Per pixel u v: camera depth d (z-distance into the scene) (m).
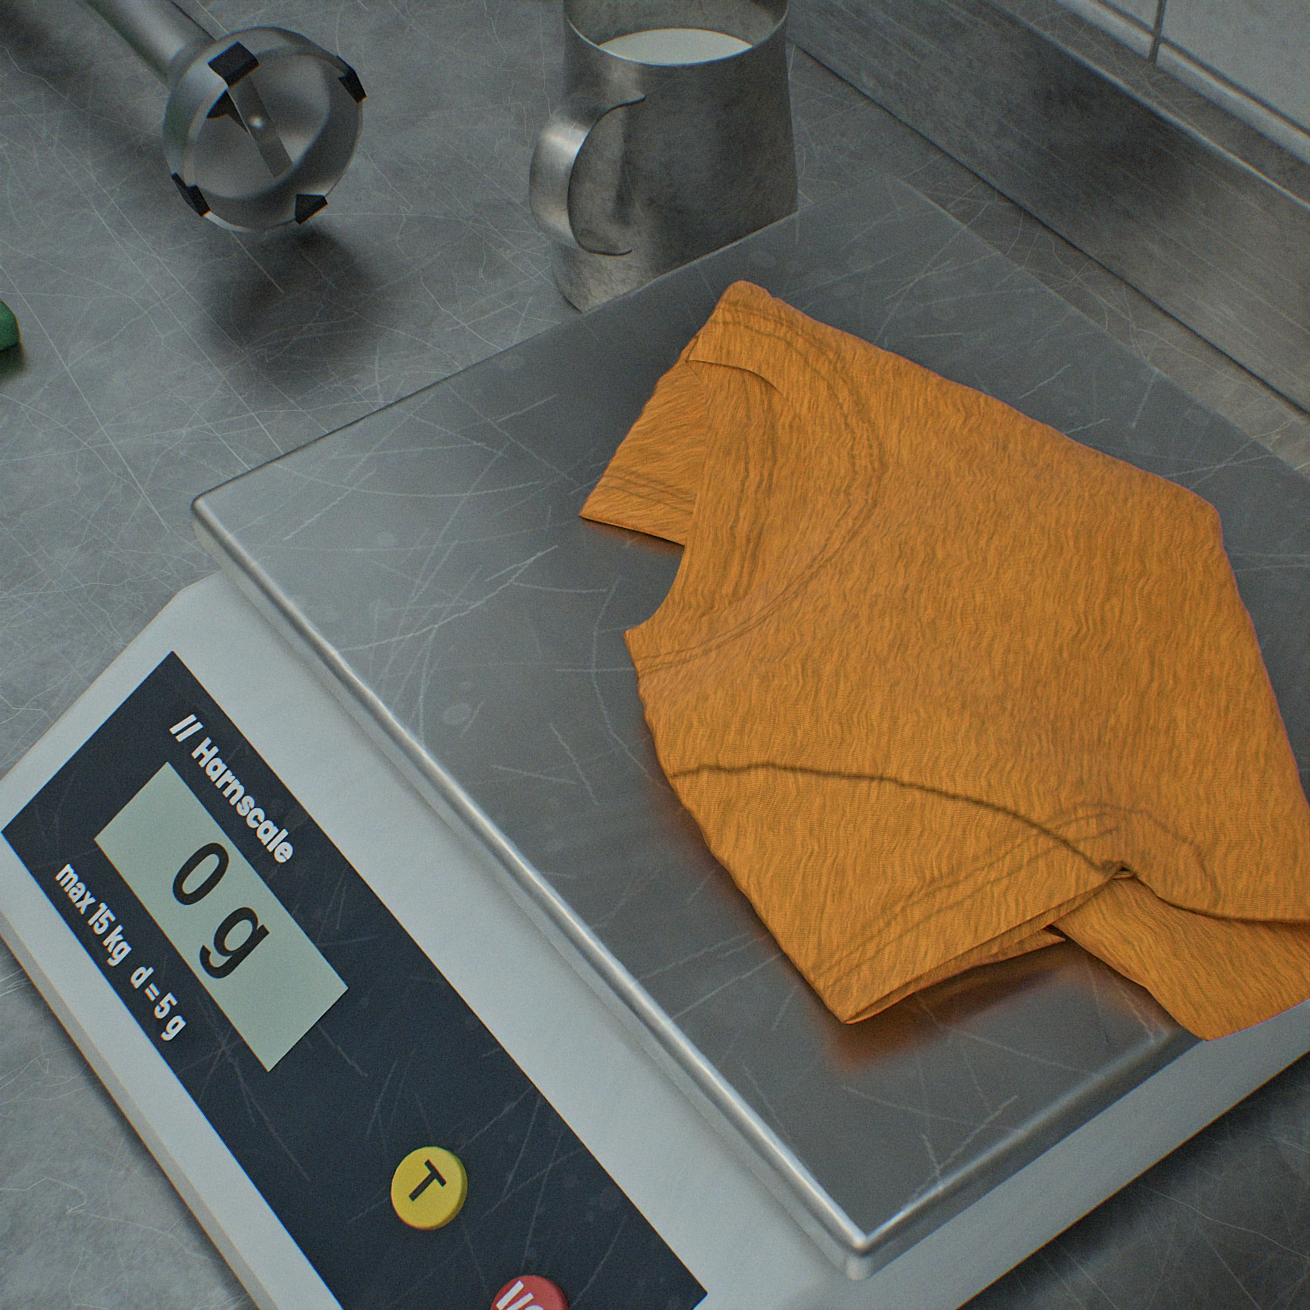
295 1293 0.596
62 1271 0.641
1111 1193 0.635
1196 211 0.869
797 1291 0.546
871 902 0.571
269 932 0.636
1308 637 0.648
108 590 0.811
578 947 0.584
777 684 0.607
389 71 1.014
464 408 0.710
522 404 0.712
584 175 0.865
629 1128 0.574
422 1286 0.581
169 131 0.891
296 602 0.658
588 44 0.827
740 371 0.711
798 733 0.598
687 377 0.715
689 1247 0.557
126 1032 0.645
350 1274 0.590
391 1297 0.584
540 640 0.648
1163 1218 0.652
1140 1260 0.644
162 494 0.842
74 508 0.837
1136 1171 0.637
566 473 0.692
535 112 0.995
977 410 0.688
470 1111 0.593
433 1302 0.578
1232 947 0.573
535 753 0.621
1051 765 0.588
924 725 0.595
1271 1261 0.643
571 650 0.645
